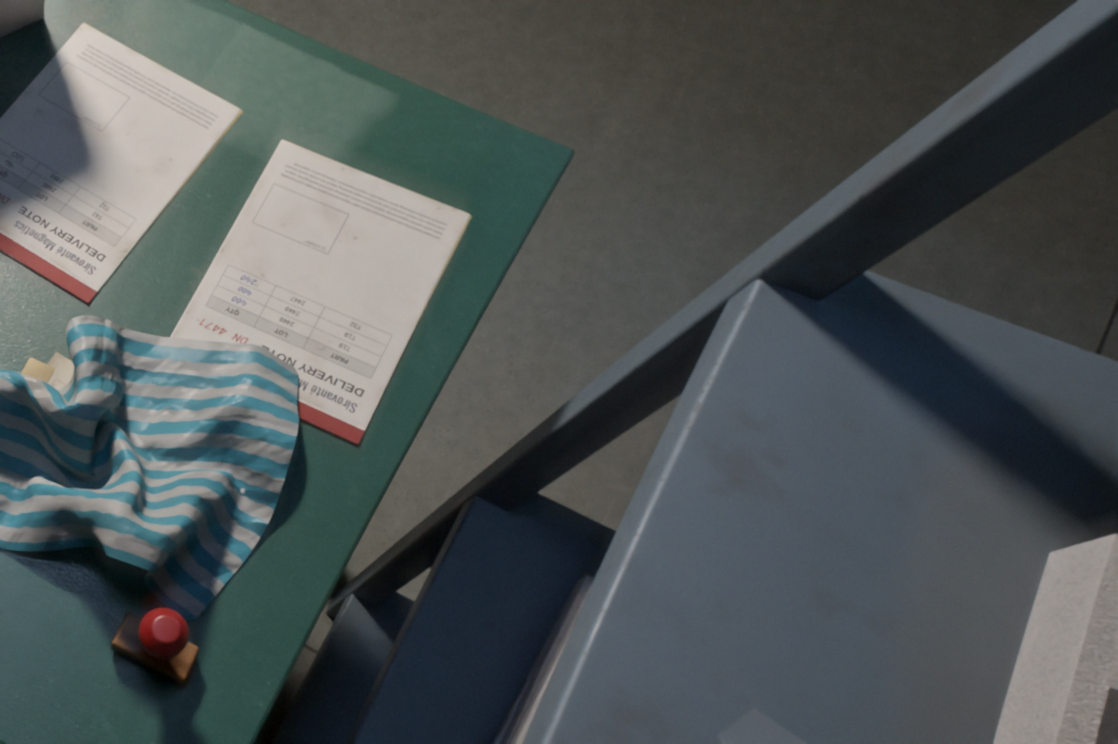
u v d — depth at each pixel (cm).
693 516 57.5
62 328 75.0
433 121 81.7
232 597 67.8
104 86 82.6
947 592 56.1
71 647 66.6
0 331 74.9
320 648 133.0
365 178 79.5
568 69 178.8
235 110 81.8
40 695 65.4
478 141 81.0
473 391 157.4
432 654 92.8
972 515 57.6
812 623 55.5
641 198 169.6
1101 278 164.1
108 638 66.8
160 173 79.7
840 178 170.7
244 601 67.8
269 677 66.0
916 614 55.7
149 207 78.6
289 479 70.9
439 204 78.7
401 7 183.7
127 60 83.5
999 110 49.9
